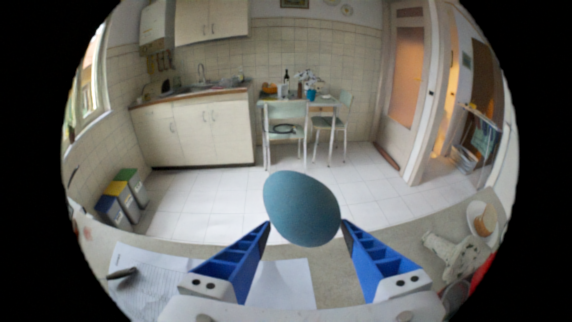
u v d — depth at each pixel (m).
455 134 2.154
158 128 1.641
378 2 1.610
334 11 1.704
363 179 1.885
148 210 1.399
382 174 1.953
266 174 1.971
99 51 0.707
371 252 0.090
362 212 1.487
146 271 0.211
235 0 1.302
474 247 0.140
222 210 1.506
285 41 1.870
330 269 0.258
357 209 1.521
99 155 0.998
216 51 1.830
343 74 2.133
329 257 0.279
